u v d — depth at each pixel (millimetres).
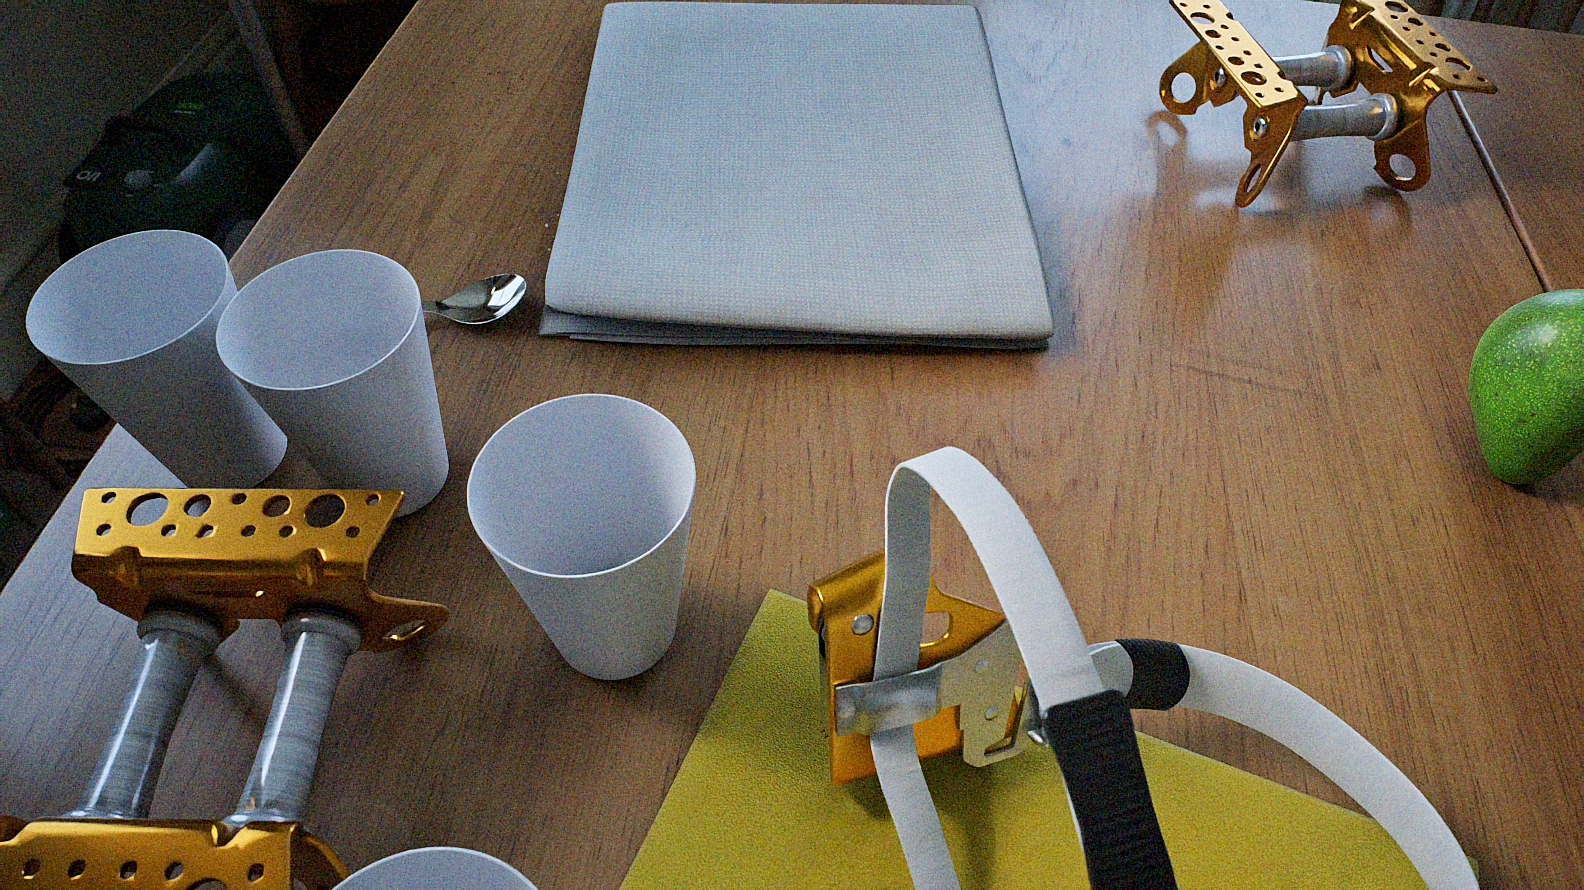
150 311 430
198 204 1451
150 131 1504
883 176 590
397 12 1721
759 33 675
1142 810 229
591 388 501
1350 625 430
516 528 373
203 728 387
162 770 376
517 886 266
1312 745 364
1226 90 618
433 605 391
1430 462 487
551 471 378
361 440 393
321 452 397
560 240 532
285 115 1506
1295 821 374
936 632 423
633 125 612
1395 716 404
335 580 349
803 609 424
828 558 444
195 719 389
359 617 370
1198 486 474
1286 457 486
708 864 357
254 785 326
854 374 512
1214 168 628
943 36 674
